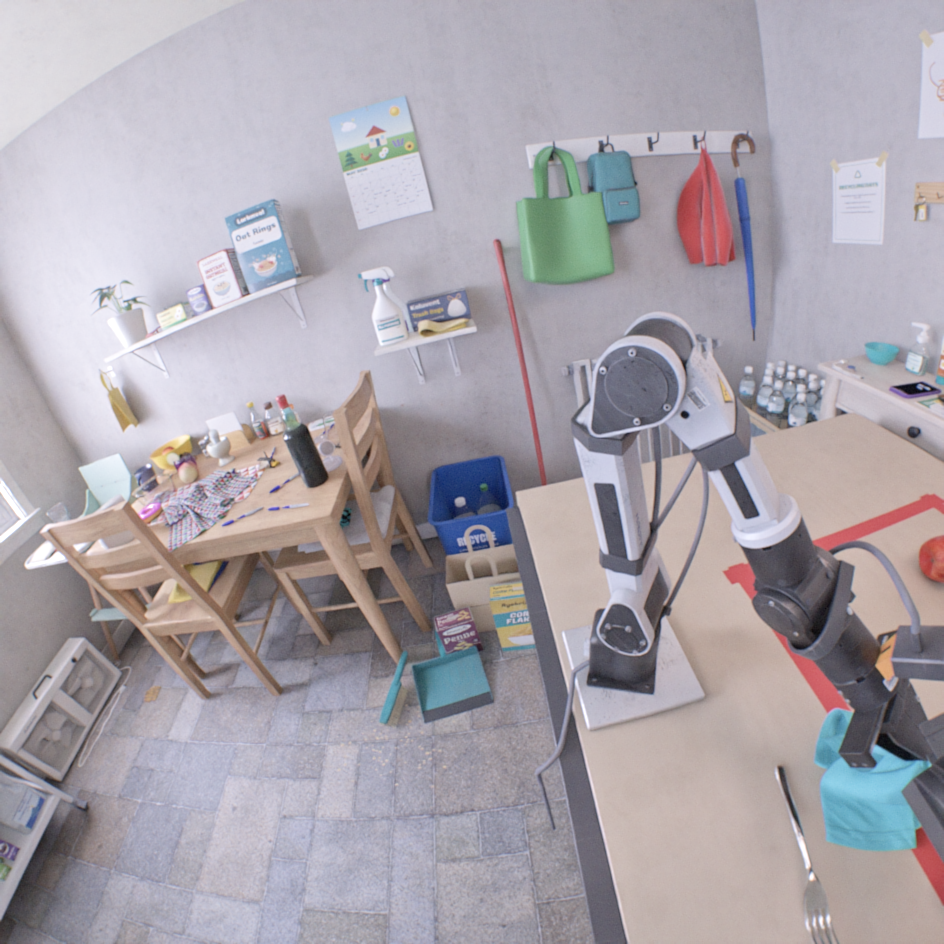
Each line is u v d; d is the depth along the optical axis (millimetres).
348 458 1118
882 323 961
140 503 1375
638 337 242
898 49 545
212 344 1478
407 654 1362
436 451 1794
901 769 226
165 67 924
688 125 1142
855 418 812
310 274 1383
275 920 684
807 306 1284
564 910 649
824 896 200
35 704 1053
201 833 892
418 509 1946
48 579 1371
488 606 1386
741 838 275
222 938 634
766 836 267
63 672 1215
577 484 874
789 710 365
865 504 583
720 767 342
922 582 418
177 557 1101
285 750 1145
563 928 615
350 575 1137
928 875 172
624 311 1517
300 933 657
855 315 1064
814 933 182
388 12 929
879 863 202
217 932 646
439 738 1122
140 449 1688
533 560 713
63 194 1079
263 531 1011
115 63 866
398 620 1594
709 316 1530
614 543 359
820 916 190
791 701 372
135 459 1713
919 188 675
